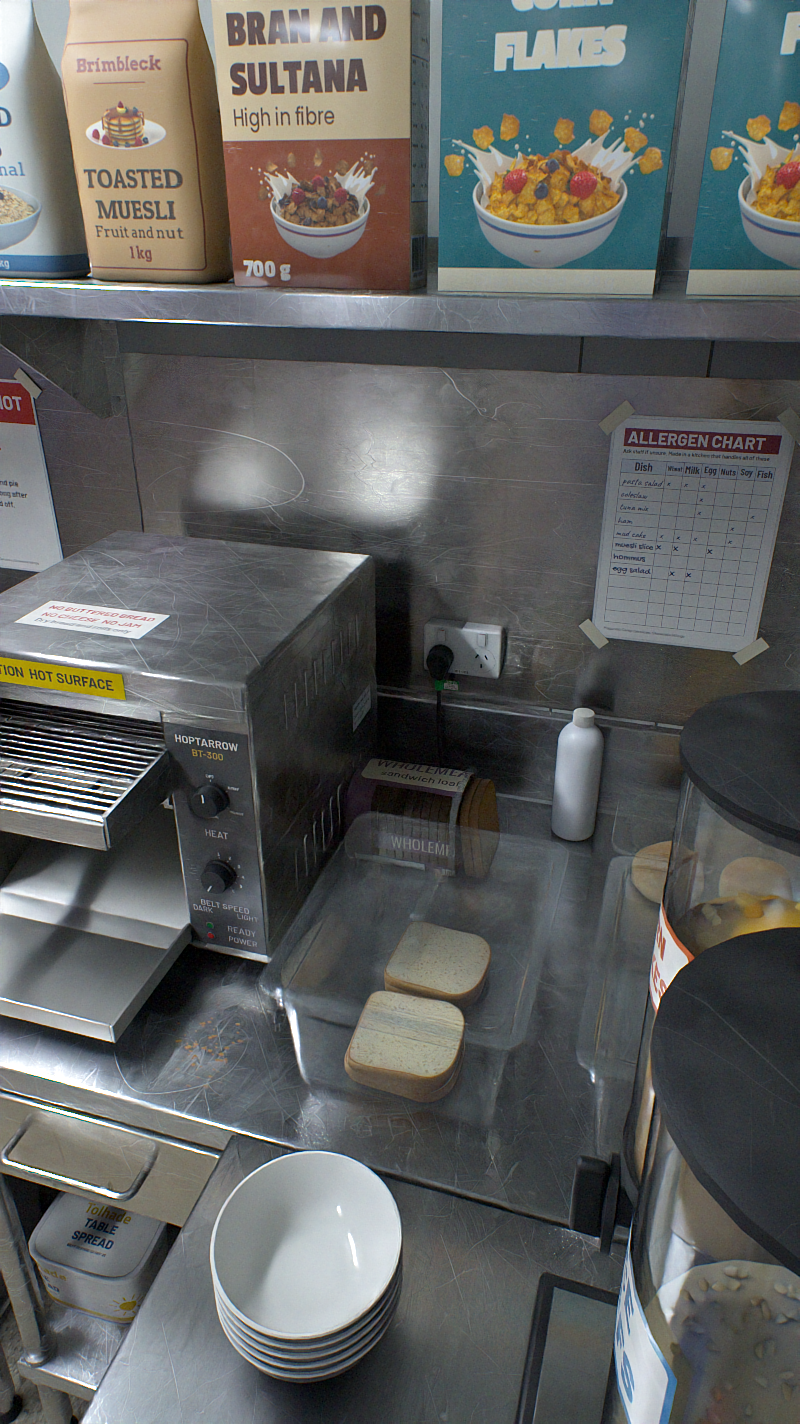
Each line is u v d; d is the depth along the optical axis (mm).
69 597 1162
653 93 851
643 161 876
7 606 1137
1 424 1487
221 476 1417
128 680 994
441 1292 825
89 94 998
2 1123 1082
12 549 1592
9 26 1024
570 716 1412
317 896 1284
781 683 1308
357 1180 810
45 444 1482
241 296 1006
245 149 971
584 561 1311
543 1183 913
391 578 1410
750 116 841
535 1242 863
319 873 1259
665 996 313
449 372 1250
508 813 1455
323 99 930
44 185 1062
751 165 856
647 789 1417
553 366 1211
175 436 1410
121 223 1046
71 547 1557
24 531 1567
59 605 1138
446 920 1240
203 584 1200
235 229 1010
